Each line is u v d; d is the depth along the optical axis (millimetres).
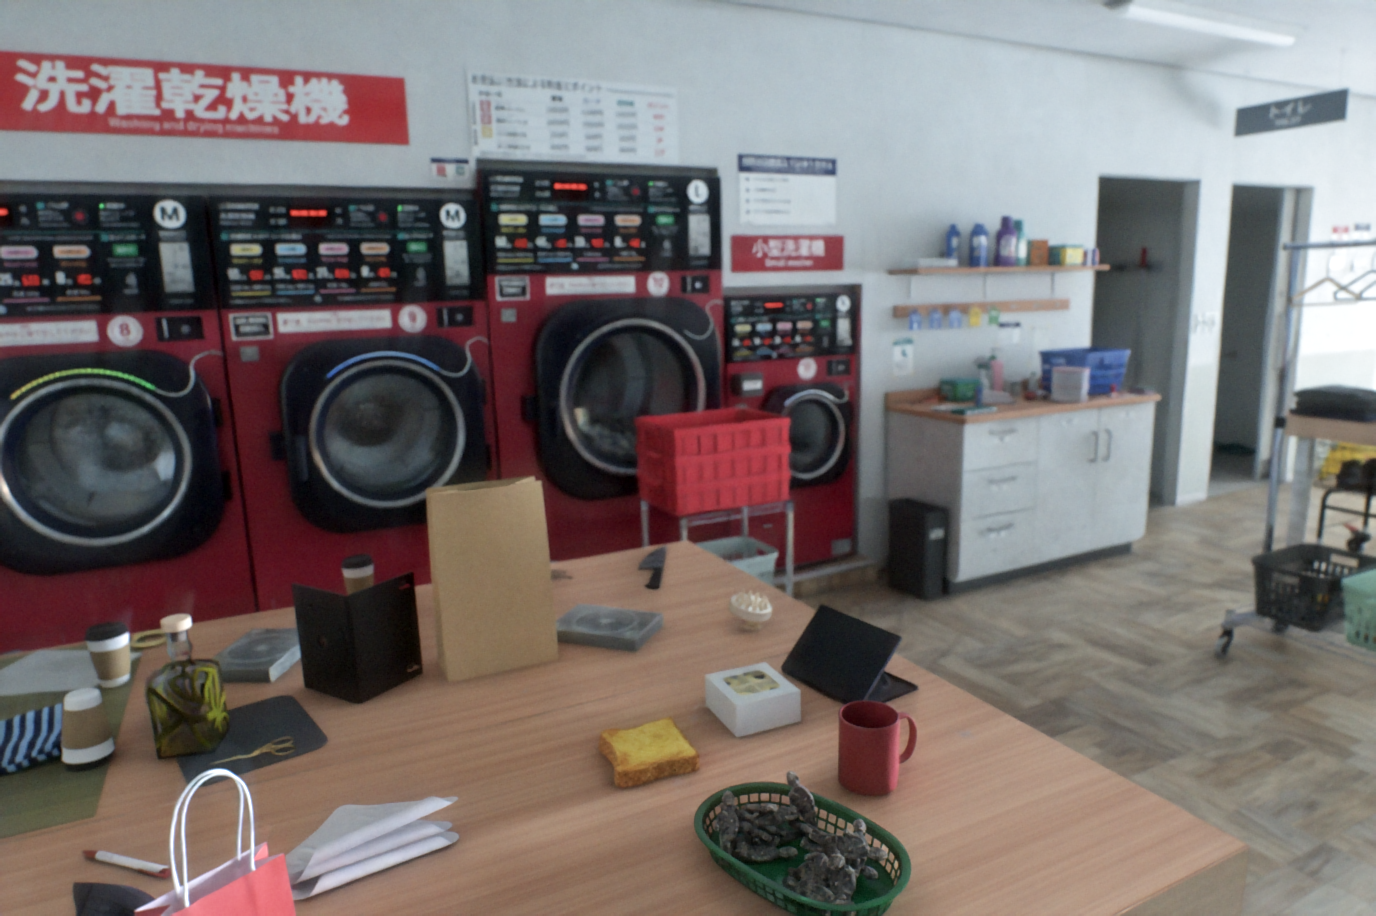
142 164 2777
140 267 2785
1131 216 5724
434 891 983
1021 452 4036
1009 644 3499
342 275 3062
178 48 2770
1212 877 991
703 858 1029
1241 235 7036
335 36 2968
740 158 3735
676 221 3605
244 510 3208
